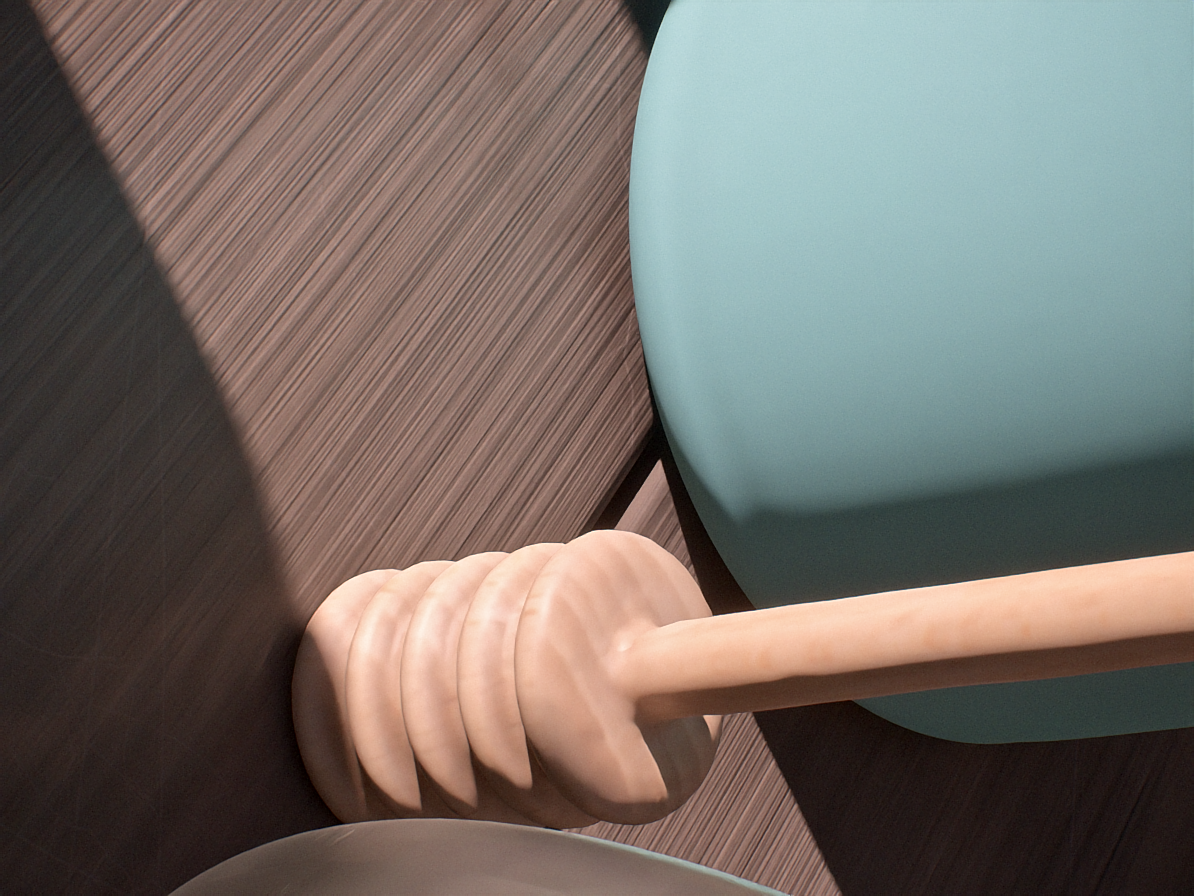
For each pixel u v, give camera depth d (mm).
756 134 266
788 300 262
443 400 261
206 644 240
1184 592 203
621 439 276
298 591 247
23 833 225
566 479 271
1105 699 272
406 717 236
